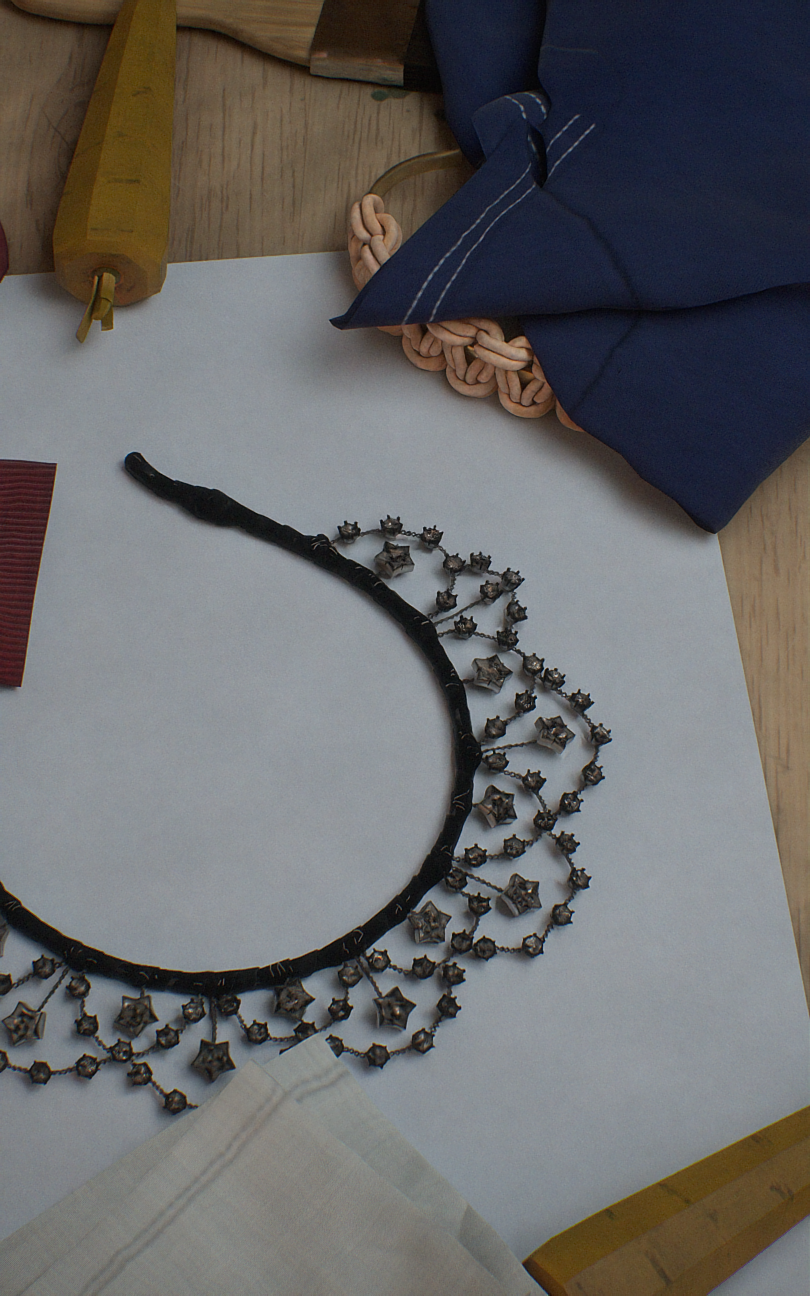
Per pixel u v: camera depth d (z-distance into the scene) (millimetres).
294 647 886
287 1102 794
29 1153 799
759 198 935
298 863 848
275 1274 777
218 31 1013
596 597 897
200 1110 797
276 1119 793
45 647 884
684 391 904
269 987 827
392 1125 802
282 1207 786
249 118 998
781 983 830
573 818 857
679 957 834
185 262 963
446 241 917
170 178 965
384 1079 812
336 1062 808
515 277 906
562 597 897
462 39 990
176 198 979
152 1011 815
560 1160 801
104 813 855
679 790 862
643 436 905
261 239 970
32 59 1011
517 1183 797
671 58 959
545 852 851
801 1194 774
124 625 889
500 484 918
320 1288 774
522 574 901
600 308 912
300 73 1009
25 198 978
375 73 1000
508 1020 823
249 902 841
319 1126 792
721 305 905
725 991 828
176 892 842
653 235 907
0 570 892
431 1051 817
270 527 901
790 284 898
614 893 844
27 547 898
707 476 898
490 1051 817
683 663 885
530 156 947
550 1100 810
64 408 931
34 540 900
